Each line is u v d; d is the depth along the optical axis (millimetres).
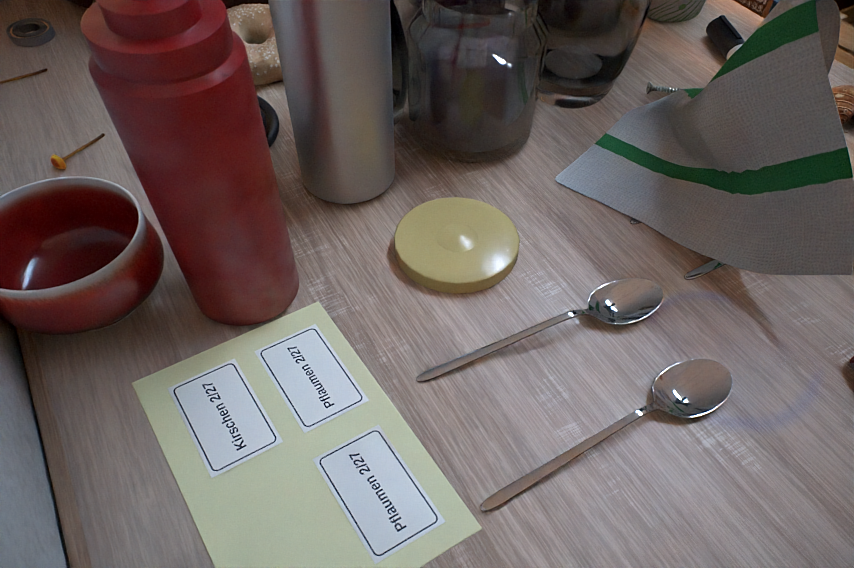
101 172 434
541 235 403
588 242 399
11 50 518
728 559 285
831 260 336
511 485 300
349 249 394
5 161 439
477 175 436
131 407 327
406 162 443
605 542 289
